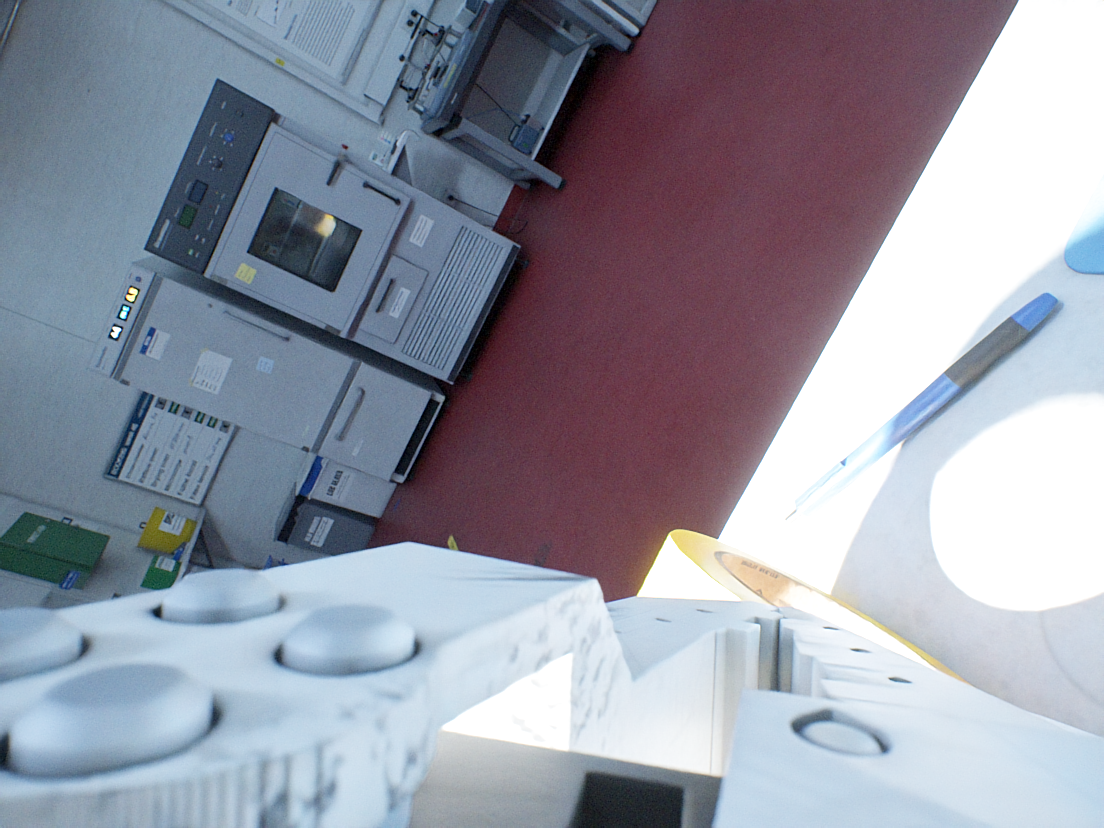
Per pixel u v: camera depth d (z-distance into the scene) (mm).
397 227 3560
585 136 3964
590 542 2217
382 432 4044
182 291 3541
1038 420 253
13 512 4023
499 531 2853
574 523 2352
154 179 3944
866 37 2003
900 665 67
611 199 3230
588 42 4047
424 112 3779
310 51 3999
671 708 62
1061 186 282
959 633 248
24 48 3618
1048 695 218
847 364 344
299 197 3385
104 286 4012
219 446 4423
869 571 289
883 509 294
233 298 3841
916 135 1671
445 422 4131
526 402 3151
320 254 3726
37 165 3767
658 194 2806
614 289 2812
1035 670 223
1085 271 257
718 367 1993
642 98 3403
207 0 3791
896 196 1649
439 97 3749
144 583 3758
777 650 87
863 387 329
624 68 3836
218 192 3281
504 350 3711
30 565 3575
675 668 63
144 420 4252
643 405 2266
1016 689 226
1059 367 254
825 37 2191
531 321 3522
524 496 2778
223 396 3734
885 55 1895
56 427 4133
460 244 3756
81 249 3930
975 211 314
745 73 2566
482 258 3816
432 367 3882
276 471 4585
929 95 1687
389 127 4231
